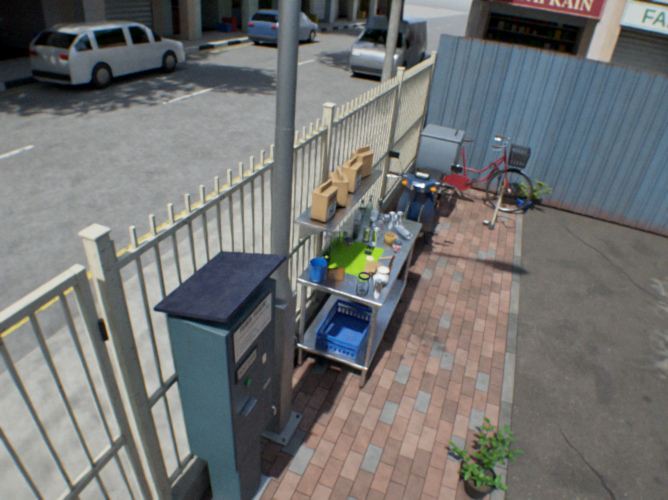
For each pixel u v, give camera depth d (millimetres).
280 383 2697
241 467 2262
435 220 5979
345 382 3459
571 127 6068
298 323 3635
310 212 3009
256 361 1950
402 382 3507
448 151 5139
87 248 1387
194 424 1999
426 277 4798
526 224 6140
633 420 3326
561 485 2824
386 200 5800
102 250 1392
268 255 1876
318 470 2807
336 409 3233
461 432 3143
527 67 5923
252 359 1887
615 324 4367
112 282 1474
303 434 3026
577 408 3402
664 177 5899
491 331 4126
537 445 3087
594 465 2966
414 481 2794
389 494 2707
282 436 2980
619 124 5794
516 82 6049
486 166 6808
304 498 2640
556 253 5514
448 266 5024
